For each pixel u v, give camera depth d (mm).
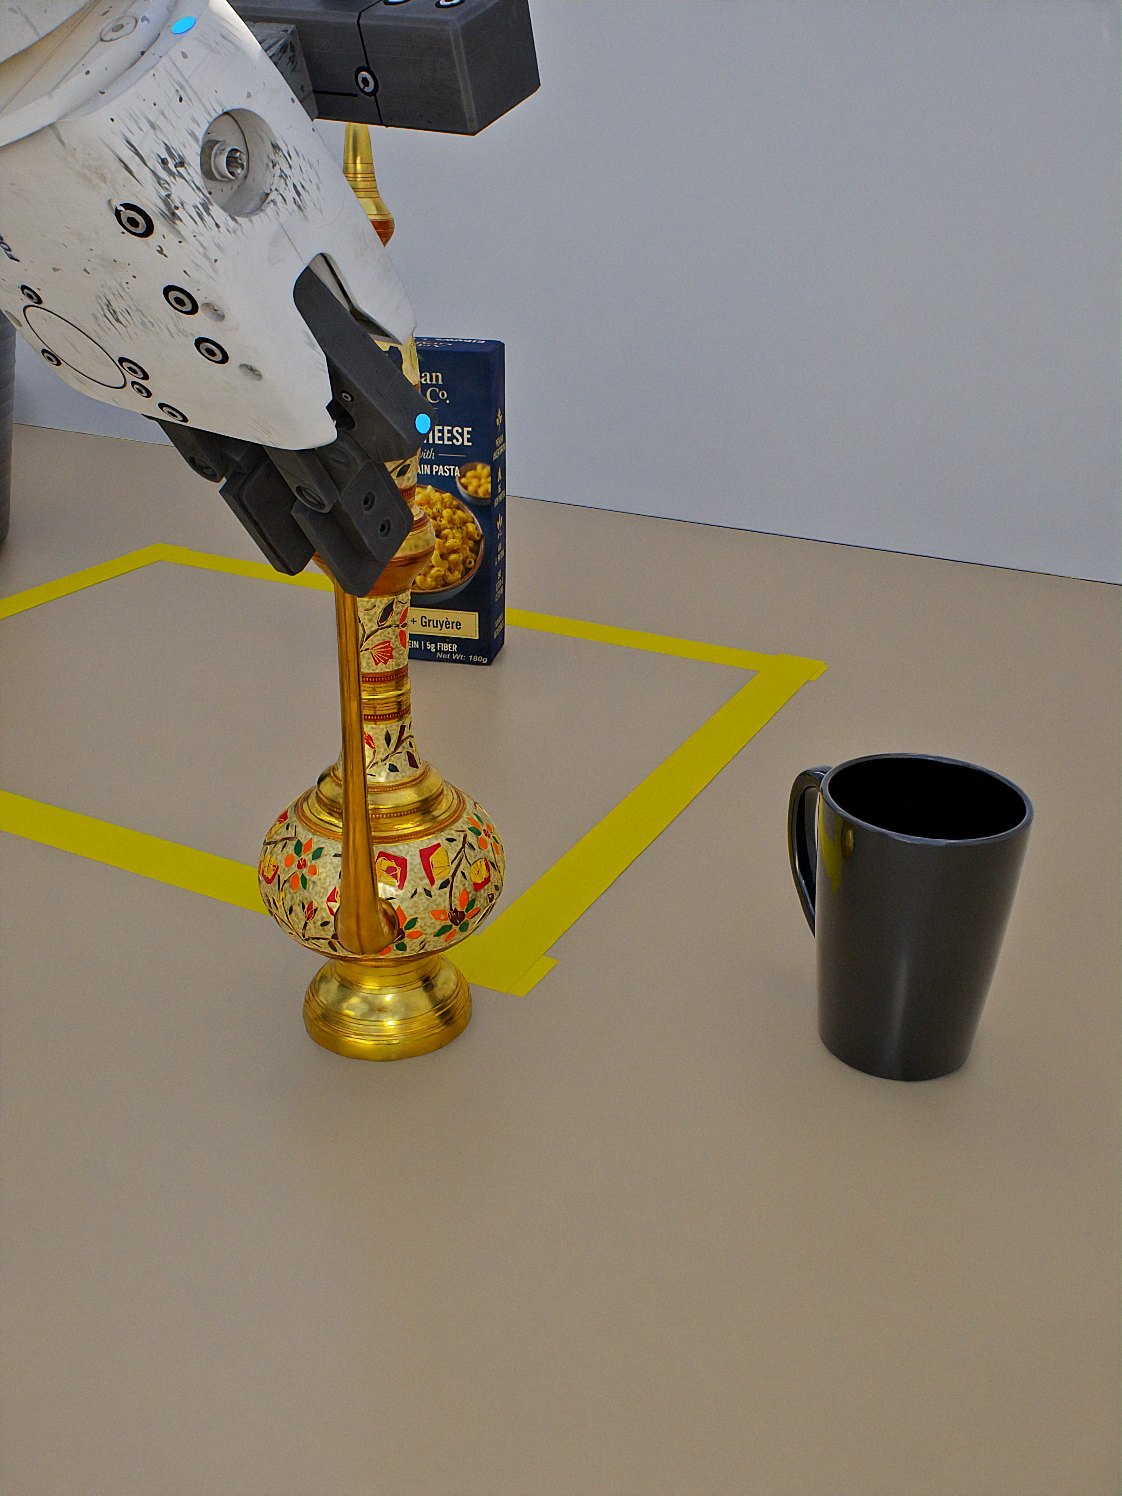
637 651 1015
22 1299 457
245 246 305
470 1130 537
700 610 1101
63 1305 455
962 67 1099
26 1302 456
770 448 1276
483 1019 602
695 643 1032
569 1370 436
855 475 1250
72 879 703
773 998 621
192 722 883
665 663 994
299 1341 444
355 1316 453
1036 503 1190
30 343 374
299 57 347
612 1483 400
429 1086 560
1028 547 1205
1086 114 1073
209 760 833
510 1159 523
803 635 1053
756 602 1121
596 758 846
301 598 1108
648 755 852
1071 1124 547
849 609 1110
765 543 1275
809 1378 435
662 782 817
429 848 541
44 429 1650
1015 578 1194
